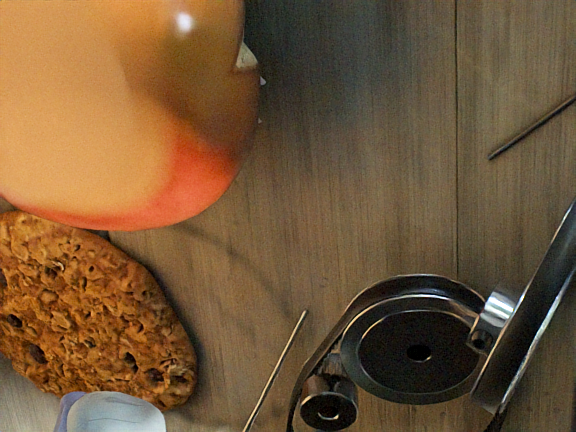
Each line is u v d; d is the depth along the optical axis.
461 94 0.338
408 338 0.363
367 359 0.369
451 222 0.361
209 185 0.333
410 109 0.347
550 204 0.344
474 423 0.398
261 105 0.369
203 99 0.317
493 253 0.361
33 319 0.451
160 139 0.322
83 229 0.427
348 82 0.352
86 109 0.325
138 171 0.330
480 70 0.332
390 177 0.362
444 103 0.342
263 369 0.428
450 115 0.343
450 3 0.325
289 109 0.365
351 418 0.375
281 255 0.397
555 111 0.326
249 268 0.406
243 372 0.433
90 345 0.445
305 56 0.353
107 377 0.449
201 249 0.411
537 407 0.384
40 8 0.313
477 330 0.336
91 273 0.426
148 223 0.347
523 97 0.330
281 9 0.349
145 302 0.424
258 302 0.412
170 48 0.309
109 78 0.317
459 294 0.357
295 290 0.402
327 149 0.367
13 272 0.442
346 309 0.369
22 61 0.325
